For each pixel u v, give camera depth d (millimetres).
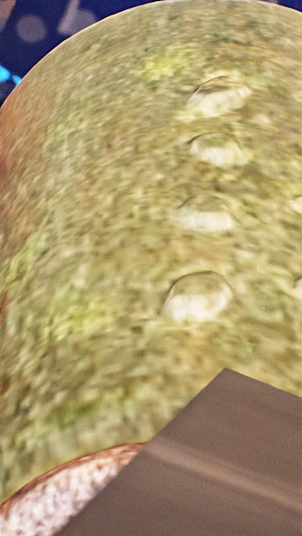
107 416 81
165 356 85
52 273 100
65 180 114
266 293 93
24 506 75
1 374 92
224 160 110
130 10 150
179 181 107
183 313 89
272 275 96
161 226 100
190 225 100
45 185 116
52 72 144
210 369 84
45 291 98
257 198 105
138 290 93
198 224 100
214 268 95
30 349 92
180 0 149
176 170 108
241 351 86
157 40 137
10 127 141
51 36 405
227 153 110
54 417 83
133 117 120
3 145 138
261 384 80
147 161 111
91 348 88
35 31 405
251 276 95
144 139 115
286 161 112
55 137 124
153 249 97
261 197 105
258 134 116
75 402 83
